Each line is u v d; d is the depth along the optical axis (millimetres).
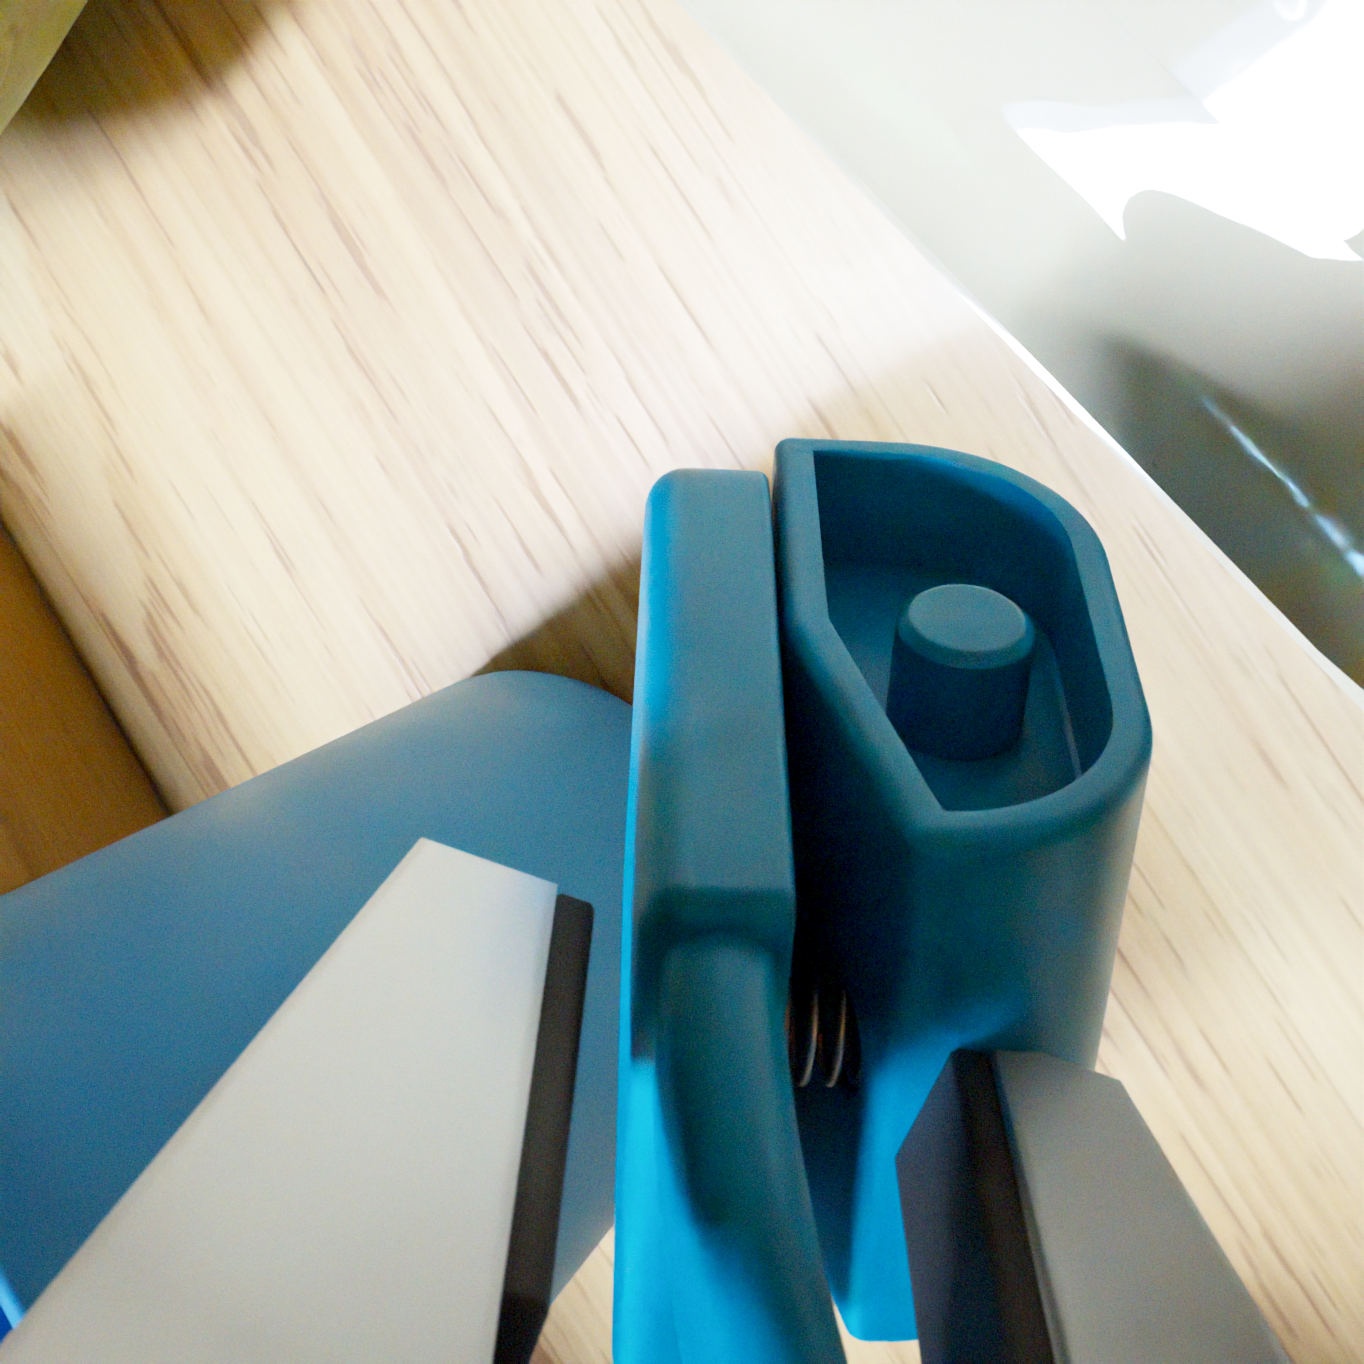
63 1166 175
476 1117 93
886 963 114
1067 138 150
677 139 239
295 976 200
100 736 296
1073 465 227
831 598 137
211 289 275
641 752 118
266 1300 77
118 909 197
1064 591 133
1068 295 155
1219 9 144
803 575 127
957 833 110
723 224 239
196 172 272
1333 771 221
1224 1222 239
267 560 281
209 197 272
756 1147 96
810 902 124
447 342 260
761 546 129
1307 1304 237
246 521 281
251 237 270
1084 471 226
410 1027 97
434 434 264
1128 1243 103
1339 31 141
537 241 251
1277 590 155
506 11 245
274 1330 76
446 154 254
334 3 256
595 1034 223
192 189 272
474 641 268
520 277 253
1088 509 227
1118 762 115
